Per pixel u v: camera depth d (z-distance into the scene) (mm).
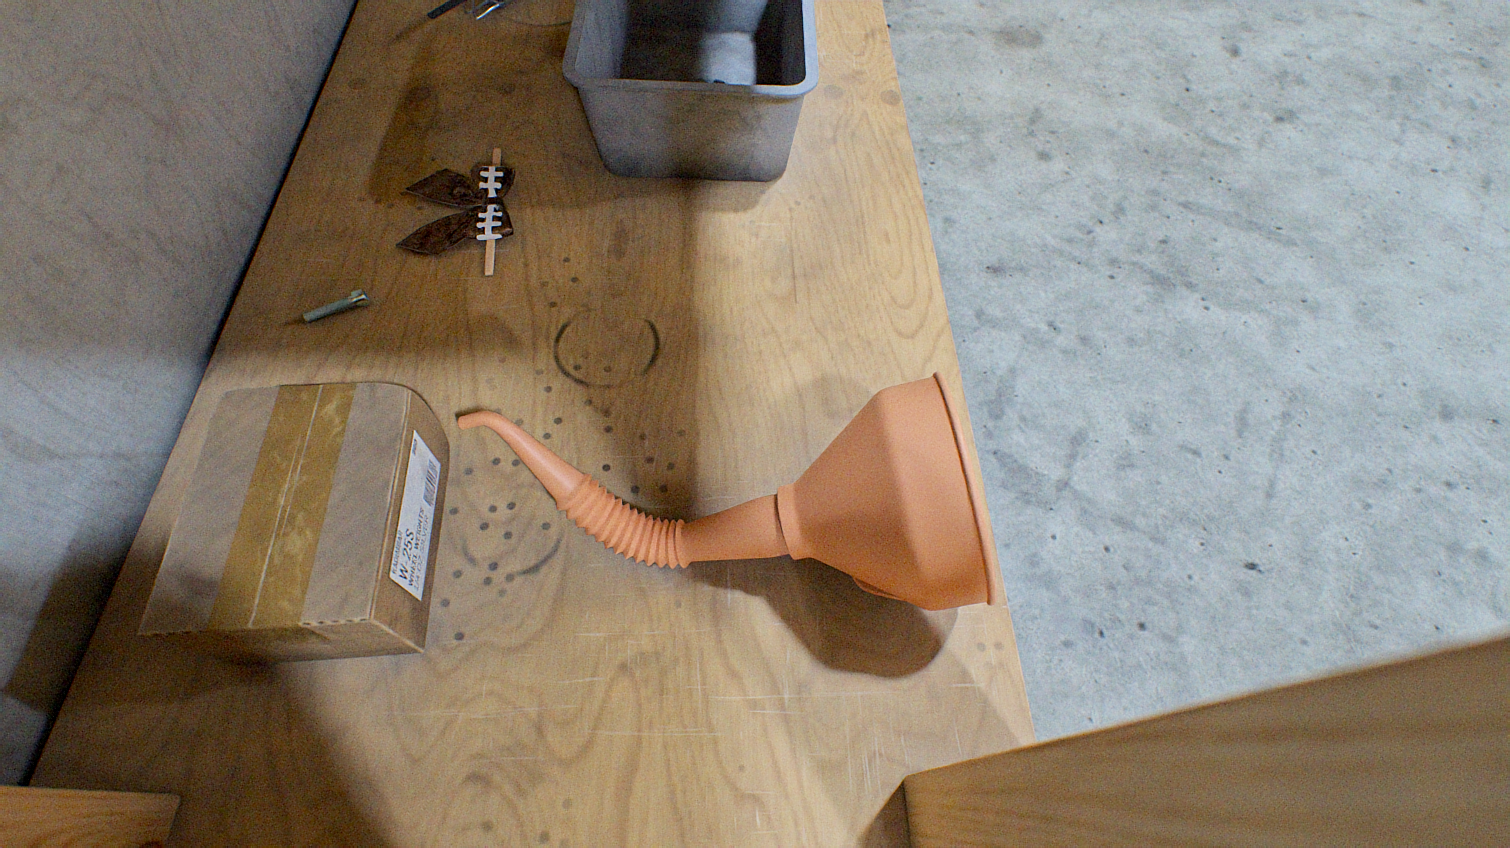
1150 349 865
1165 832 180
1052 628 692
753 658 461
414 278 605
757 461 532
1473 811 108
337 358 562
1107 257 938
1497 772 105
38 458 429
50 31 439
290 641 406
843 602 482
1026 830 260
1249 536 748
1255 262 944
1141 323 885
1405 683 118
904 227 657
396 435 436
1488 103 1131
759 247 637
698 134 622
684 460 530
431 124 701
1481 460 805
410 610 437
